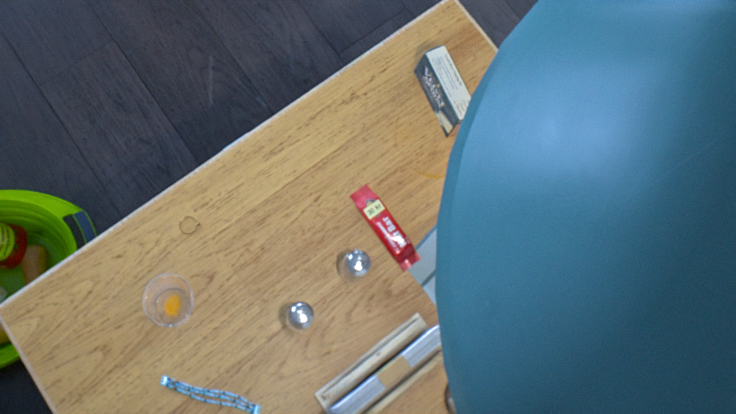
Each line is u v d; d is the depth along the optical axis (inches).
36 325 58.15
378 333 58.08
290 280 59.01
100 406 56.76
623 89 12.70
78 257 59.39
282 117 62.19
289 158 61.36
